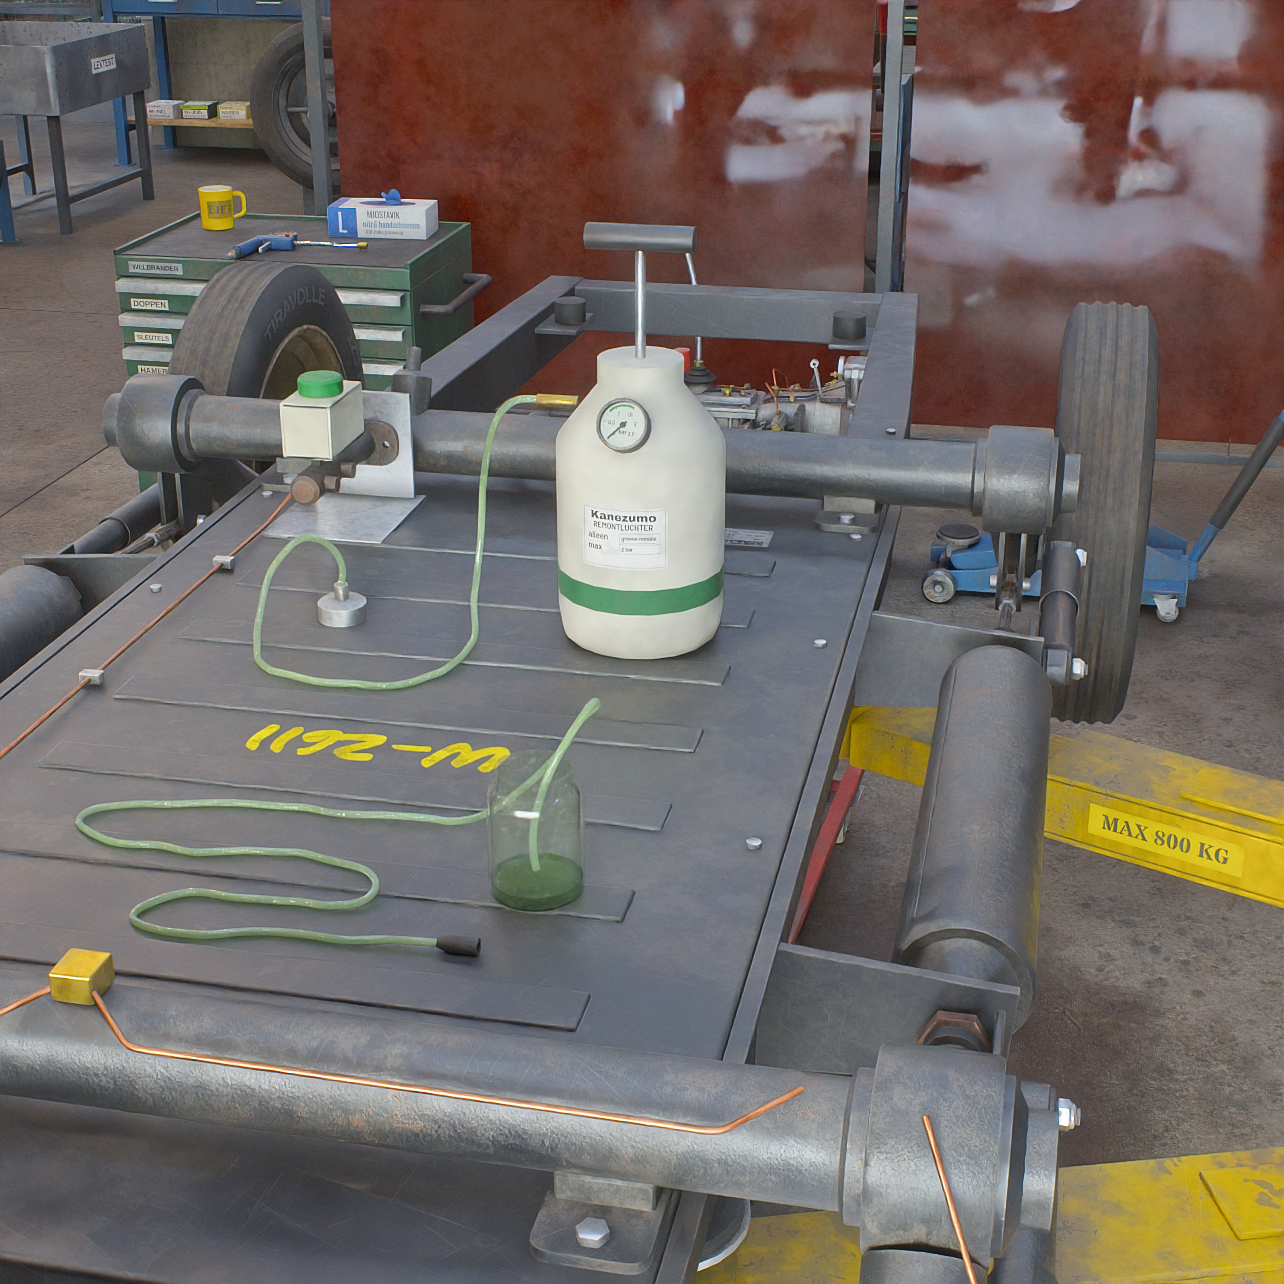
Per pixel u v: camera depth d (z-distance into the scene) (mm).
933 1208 1038
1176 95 6492
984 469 2147
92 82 8356
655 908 1435
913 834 3504
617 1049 1129
